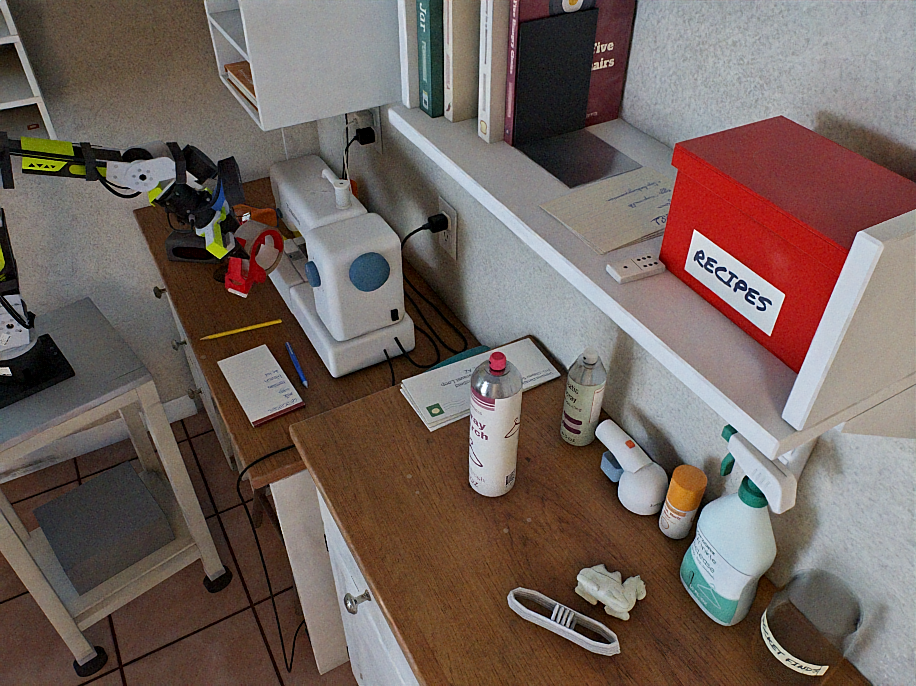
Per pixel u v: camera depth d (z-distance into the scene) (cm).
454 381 121.3
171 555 175.0
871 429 60.4
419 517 102.1
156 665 177.3
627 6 82.6
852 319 46.1
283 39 126.1
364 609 117.1
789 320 56.4
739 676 85.8
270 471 127.0
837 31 63.8
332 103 137.2
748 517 80.2
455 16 82.7
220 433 196.2
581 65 83.6
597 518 102.1
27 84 143.2
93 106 172.6
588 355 102.1
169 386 229.0
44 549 176.1
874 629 82.3
